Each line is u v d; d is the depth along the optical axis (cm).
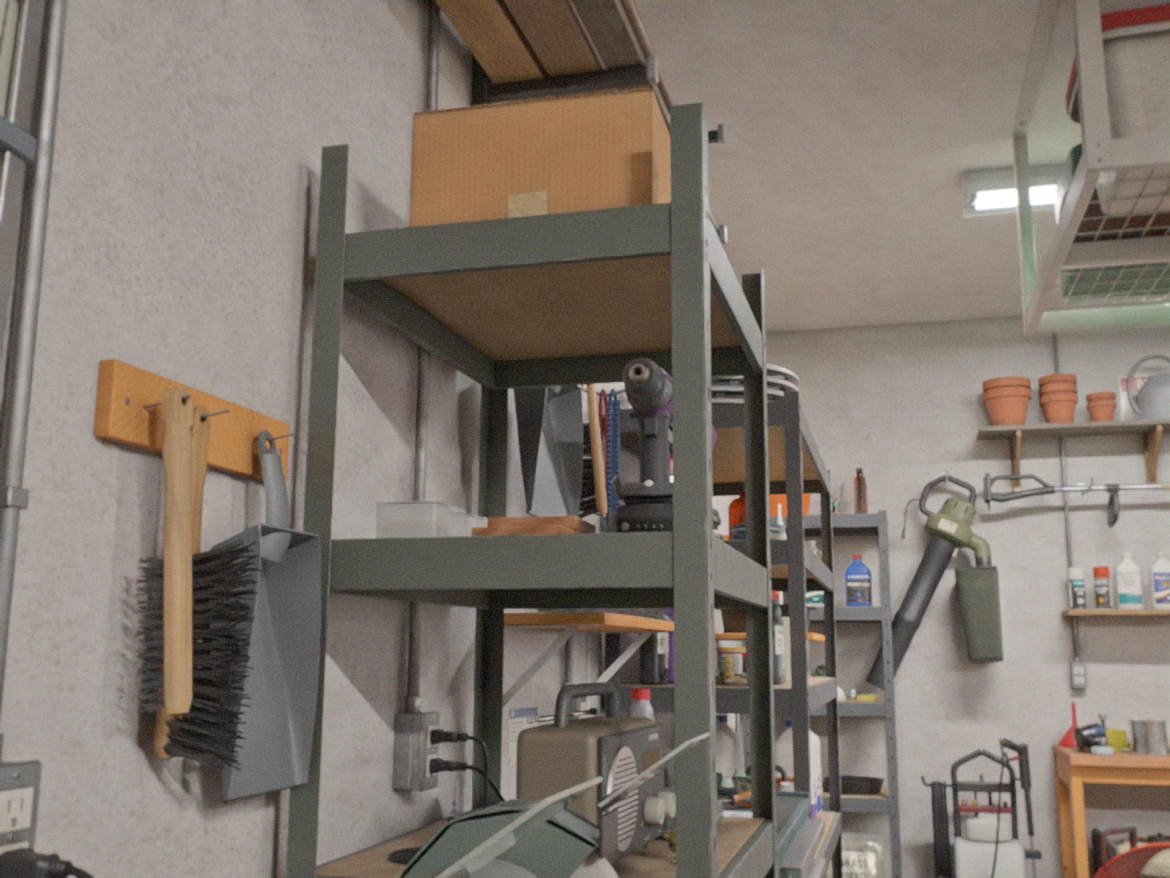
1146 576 497.2
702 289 123.7
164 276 113.6
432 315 165.9
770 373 290.1
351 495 150.7
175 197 115.9
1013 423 501.8
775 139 348.4
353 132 155.7
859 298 504.0
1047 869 487.4
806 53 298.3
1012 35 289.1
